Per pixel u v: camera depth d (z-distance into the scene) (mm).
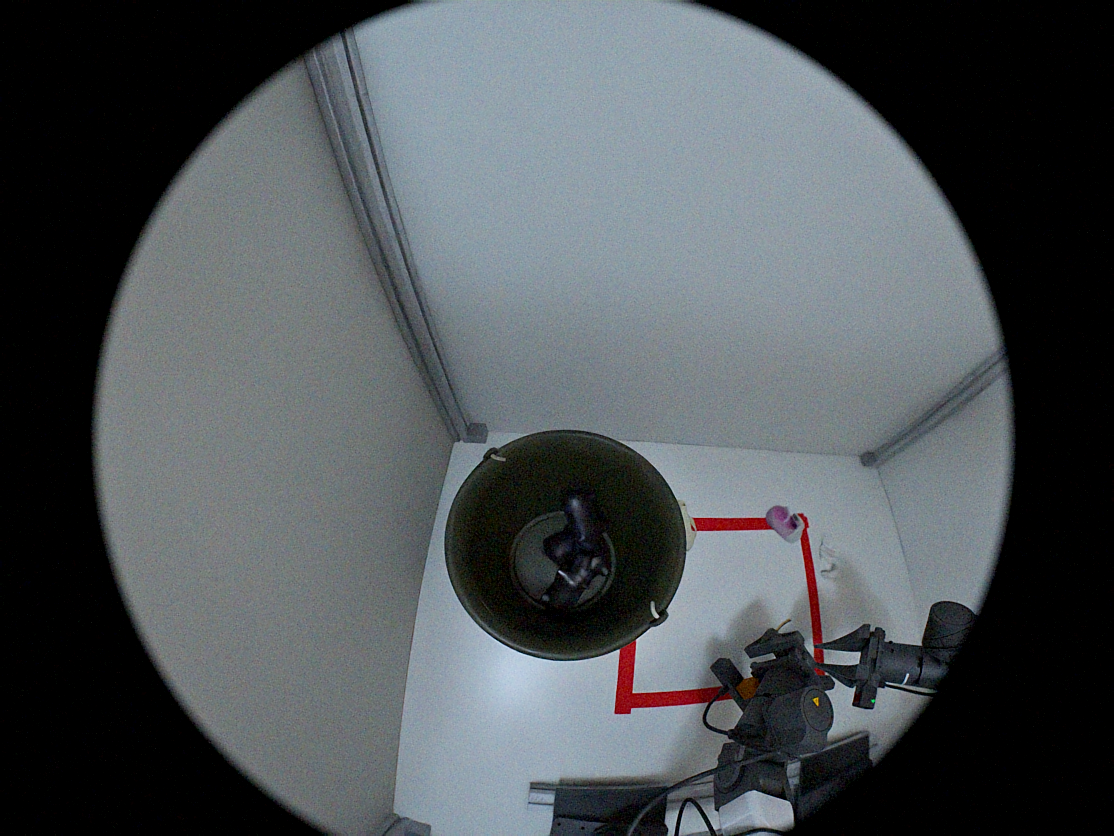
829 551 553
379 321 380
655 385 565
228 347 162
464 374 583
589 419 678
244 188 132
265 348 201
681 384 554
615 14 123
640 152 240
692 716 409
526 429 734
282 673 193
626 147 237
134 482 93
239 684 142
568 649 313
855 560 538
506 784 347
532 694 448
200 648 119
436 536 612
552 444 471
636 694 443
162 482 113
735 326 423
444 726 405
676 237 322
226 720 117
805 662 266
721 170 238
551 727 413
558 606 475
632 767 362
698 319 425
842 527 588
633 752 379
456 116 213
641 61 158
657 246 337
